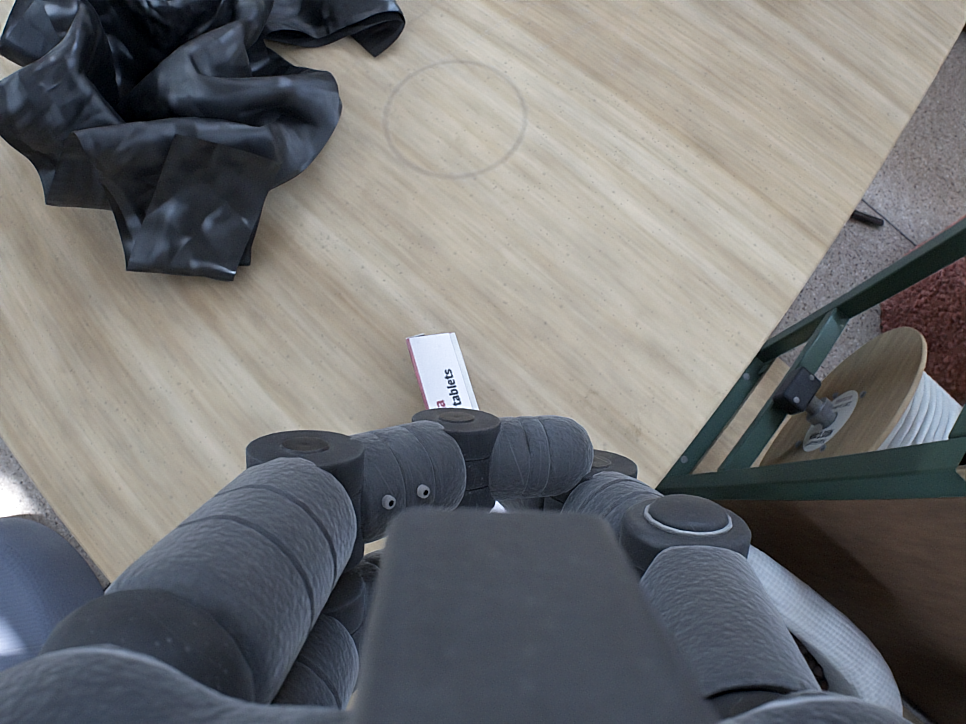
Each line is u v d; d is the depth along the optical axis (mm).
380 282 329
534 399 311
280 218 341
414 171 344
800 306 1199
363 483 117
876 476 420
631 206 335
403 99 356
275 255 335
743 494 710
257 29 318
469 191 340
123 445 313
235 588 68
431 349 255
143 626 56
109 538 300
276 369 320
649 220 332
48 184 310
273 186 319
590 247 330
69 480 309
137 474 308
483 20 369
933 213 1240
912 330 726
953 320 949
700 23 365
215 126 285
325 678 99
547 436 148
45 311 333
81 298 334
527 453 144
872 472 428
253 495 90
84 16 280
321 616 111
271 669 67
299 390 317
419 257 332
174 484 307
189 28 336
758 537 820
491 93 355
